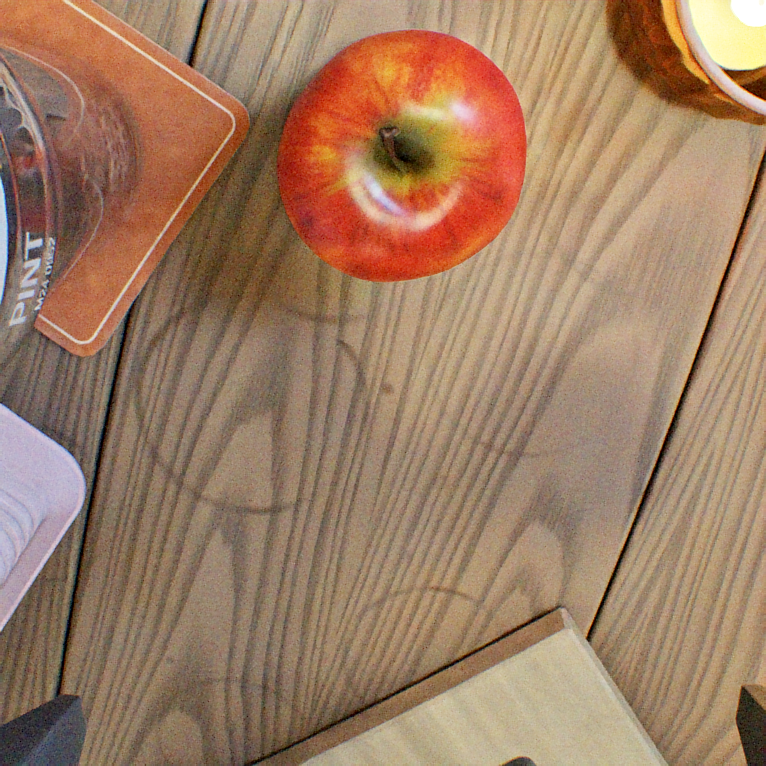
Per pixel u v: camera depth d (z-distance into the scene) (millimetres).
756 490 338
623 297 320
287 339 324
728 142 305
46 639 355
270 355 325
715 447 334
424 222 256
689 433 332
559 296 320
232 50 299
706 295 319
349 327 323
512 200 265
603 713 341
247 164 308
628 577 347
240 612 351
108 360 326
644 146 306
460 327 323
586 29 296
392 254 260
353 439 333
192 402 330
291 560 345
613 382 327
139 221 312
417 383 328
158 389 328
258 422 332
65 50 297
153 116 303
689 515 340
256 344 324
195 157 306
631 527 346
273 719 364
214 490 338
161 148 305
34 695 362
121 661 357
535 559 345
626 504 339
